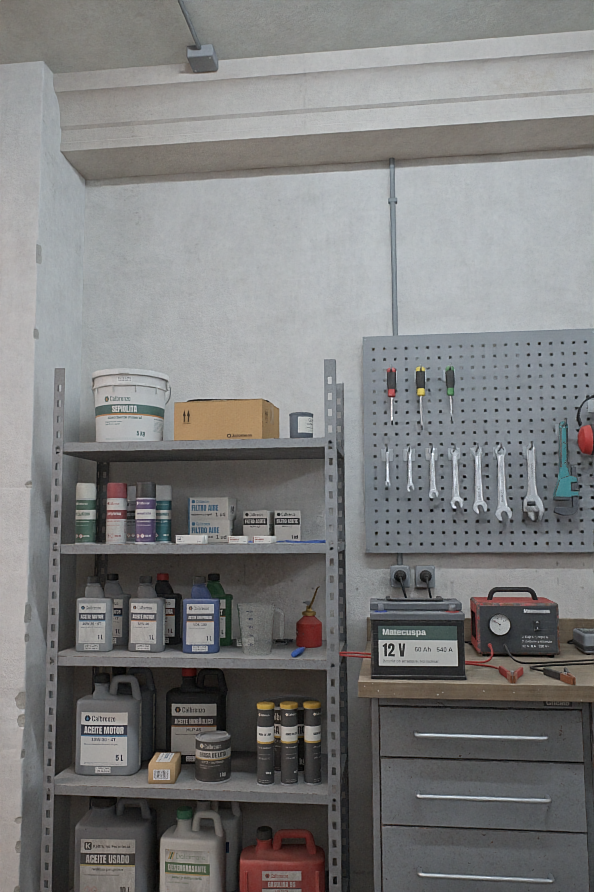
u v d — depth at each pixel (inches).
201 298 111.35
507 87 99.61
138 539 94.28
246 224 111.67
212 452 96.15
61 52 100.35
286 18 93.92
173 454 98.44
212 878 89.99
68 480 107.45
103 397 98.62
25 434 97.03
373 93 101.69
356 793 101.68
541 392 102.28
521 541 100.63
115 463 110.37
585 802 74.11
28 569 95.26
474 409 104.96
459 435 103.01
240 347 109.88
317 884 88.76
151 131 105.59
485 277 106.63
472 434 102.82
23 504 96.11
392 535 102.73
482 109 100.23
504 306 105.90
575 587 100.99
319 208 110.58
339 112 102.57
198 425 97.07
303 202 110.96
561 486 98.53
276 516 100.38
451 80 100.34
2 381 98.14
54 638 92.04
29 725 94.70
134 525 100.59
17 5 91.30
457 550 101.51
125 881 91.33
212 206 112.59
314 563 105.45
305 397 107.98
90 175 114.08
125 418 97.67
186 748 97.67
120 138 106.05
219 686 100.09
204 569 107.22
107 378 98.37
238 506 107.55
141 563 108.40
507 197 107.41
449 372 102.10
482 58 98.40
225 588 106.59
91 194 115.12
